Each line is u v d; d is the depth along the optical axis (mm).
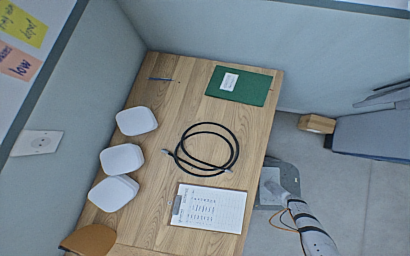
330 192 1231
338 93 797
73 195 494
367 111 994
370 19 362
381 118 904
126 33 513
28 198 359
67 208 485
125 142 580
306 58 551
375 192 1228
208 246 516
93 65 425
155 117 597
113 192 480
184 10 429
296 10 371
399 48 433
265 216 1203
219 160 566
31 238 395
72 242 435
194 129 587
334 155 1282
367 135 955
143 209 538
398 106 712
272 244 1169
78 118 428
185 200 538
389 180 1244
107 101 520
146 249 515
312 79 697
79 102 416
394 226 1184
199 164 564
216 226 522
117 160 500
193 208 533
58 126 378
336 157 1279
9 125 286
